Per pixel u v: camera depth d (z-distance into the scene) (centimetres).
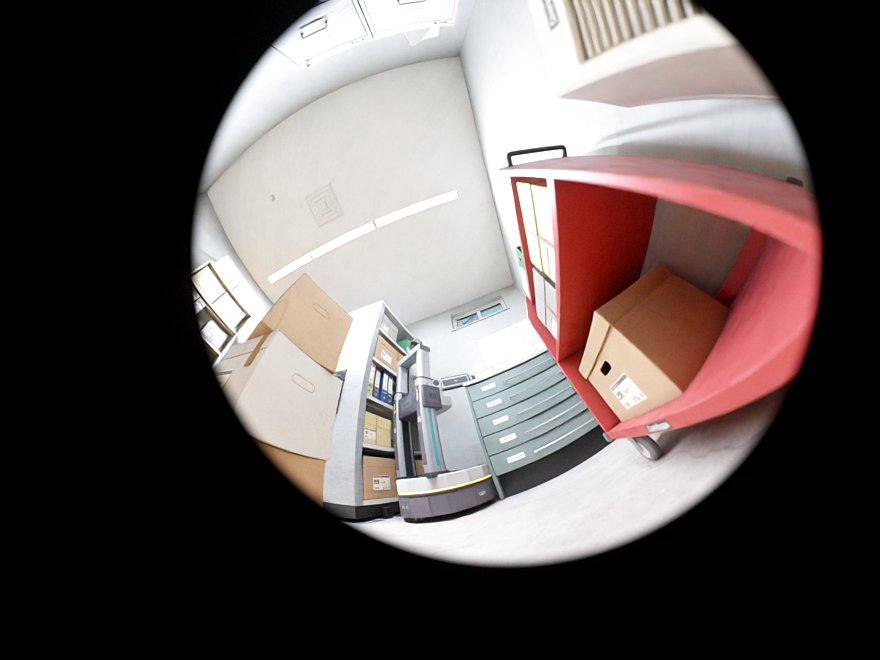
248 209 93.6
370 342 123.9
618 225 39.2
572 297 44.2
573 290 42.9
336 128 124.8
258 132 63.2
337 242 176.4
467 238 257.8
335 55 57.9
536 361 123.9
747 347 7.6
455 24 81.8
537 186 41.5
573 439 69.0
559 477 50.0
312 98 88.1
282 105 63.8
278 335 23.1
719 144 20.9
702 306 27.2
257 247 116.9
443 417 143.3
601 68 12.0
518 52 65.3
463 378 138.3
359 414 68.0
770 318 5.9
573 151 73.5
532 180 48.3
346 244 188.5
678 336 24.7
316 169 133.2
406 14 32.1
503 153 150.0
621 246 43.7
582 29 10.7
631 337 28.9
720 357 13.0
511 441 75.1
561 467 57.4
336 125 123.1
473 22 77.7
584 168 21.5
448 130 182.6
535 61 60.4
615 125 47.4
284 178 113.6
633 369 28.2
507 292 313.6
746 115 11.5
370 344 122.0
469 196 231.8
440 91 154.9
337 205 164.2
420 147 179.7
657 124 34.0
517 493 47.3
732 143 17.7
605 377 40.2
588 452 61.3
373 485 36.4
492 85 109.6
